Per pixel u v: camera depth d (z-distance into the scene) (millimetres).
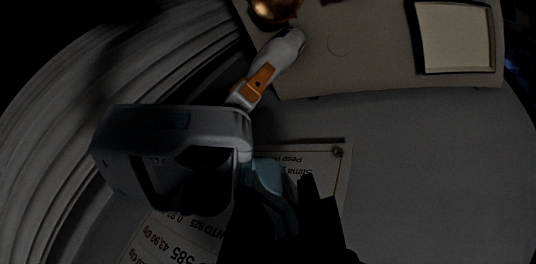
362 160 255
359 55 293
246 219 75
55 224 171
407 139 238
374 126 290
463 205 123
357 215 201
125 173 109
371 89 324
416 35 209
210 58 548
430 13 170
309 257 52
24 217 103
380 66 286
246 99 168
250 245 70
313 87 380
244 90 161
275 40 257
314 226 58
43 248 129
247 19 330
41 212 142
